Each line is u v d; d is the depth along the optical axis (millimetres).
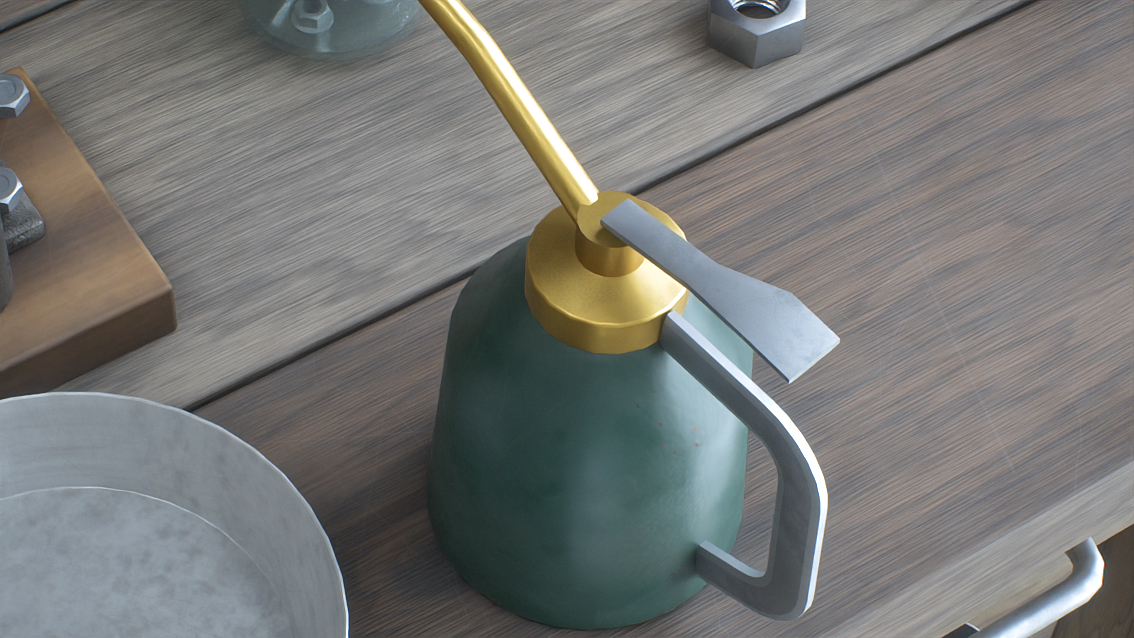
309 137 844
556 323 677
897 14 886
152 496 748
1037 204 842
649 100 859
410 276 815
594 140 849
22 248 787
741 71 868
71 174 804
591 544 713
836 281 821
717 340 699
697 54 872
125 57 860
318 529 714
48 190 800
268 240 820
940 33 882
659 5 883
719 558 728
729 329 705
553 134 670
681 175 843
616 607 737
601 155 846
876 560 765
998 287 823
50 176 803
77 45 862
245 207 827
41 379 778
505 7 880
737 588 729
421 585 754
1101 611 1375
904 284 822
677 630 749
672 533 719
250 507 734
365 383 792
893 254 828
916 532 771
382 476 774
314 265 816
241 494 734
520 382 688
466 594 753
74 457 744
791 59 872
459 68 864
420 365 797
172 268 813
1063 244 834
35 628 723
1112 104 868
